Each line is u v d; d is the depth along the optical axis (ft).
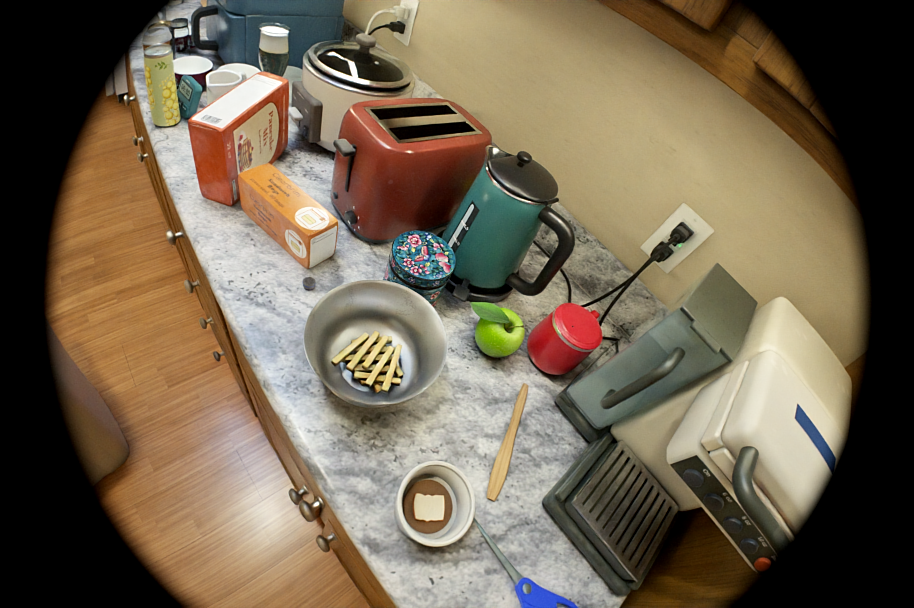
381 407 1.566
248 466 3.674
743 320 1.320
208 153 1.666
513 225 1.743
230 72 2.112
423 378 1.559
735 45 0.781
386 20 3.013
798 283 1.604
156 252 4.715
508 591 1.285
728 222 1.766
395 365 1.592
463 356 1.863
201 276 2.164
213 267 1.677
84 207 4.647
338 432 1.445
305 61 2.108
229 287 1.649
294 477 2.936
